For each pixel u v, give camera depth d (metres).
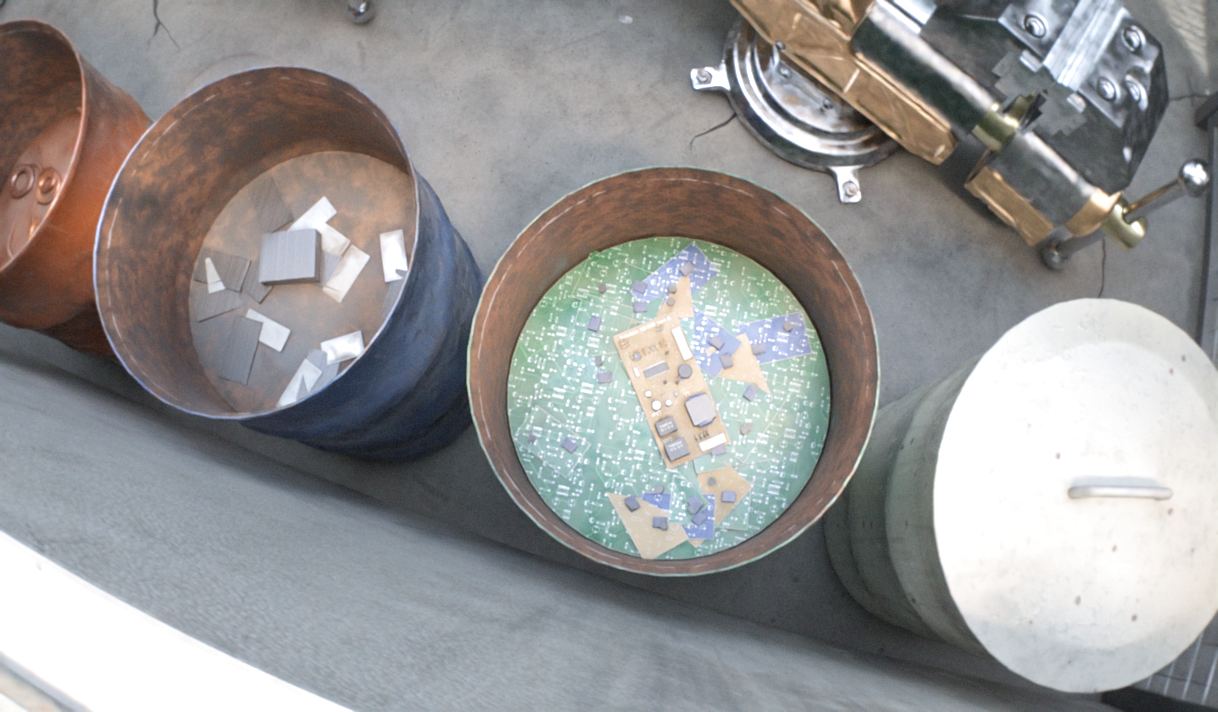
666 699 0.493
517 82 1.580
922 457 0.916
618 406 1.053
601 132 1.550
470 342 0.871
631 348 1.059
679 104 1.553
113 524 0.419
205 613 0.331
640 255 1.090
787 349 1.053
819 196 1.505
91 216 1.026
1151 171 1.480
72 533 0.358
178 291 1.125
